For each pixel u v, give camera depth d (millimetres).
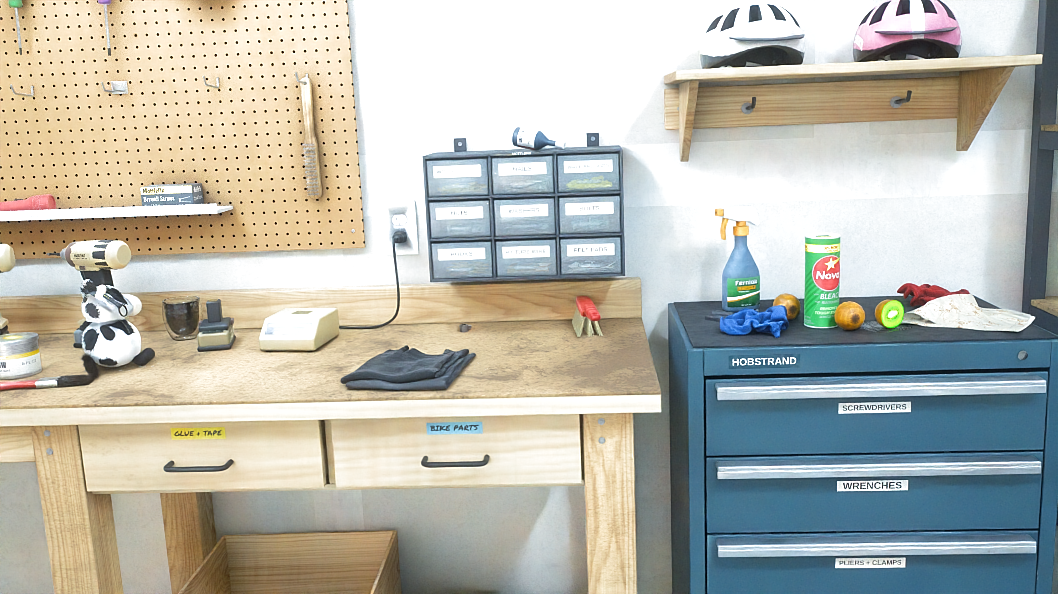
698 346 1780
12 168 2227
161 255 2272
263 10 2127
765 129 2139
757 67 1827
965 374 1748
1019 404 1753
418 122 2179
